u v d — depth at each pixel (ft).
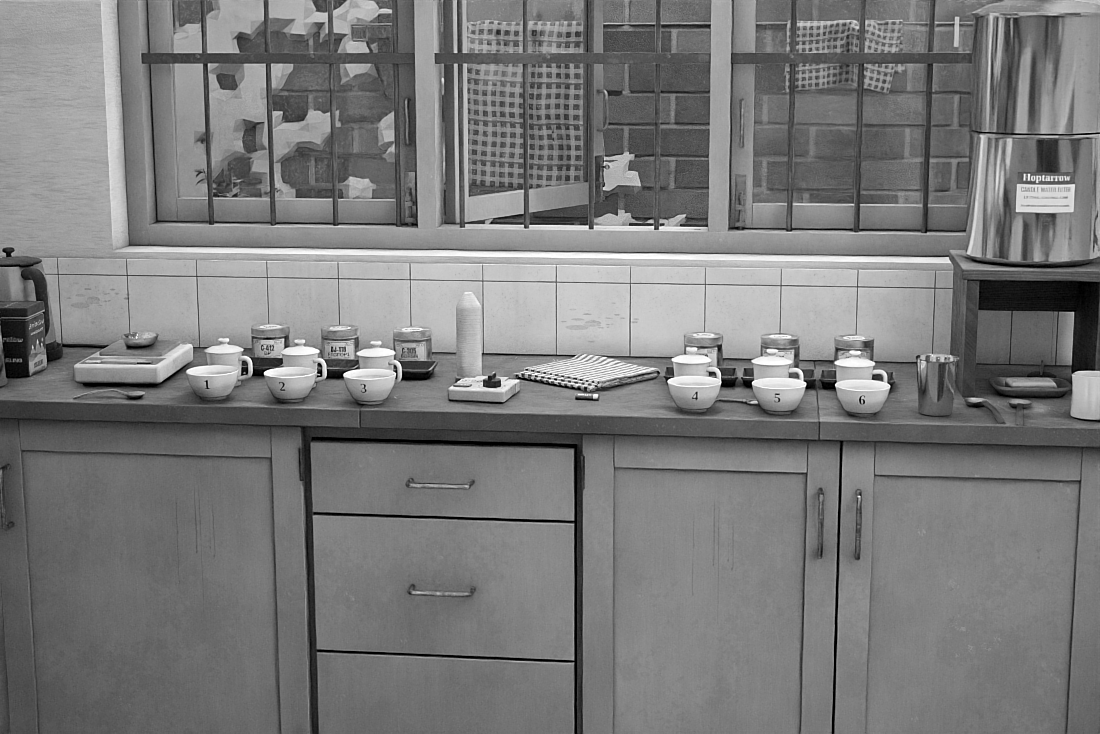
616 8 15.684
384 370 10.582
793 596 10.277
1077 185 10.340
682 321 11.759
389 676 10.690
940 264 11.500
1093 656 10.098
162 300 12.192
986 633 10.172
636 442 10.204
